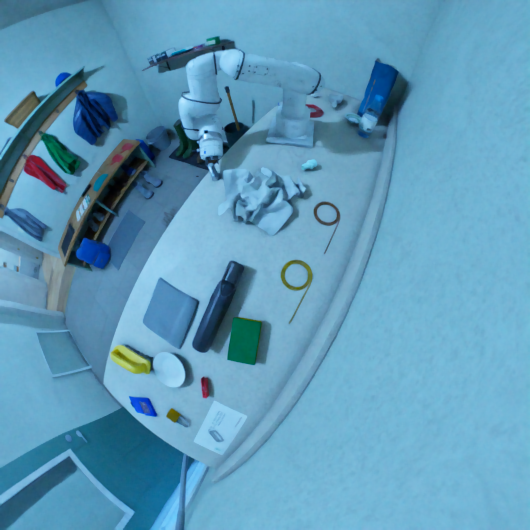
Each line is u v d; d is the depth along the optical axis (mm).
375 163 542
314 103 642
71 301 1310
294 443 190
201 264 463
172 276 456
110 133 1082
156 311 428
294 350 406
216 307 387
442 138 161
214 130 432
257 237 477
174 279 454
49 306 1271
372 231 380
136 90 944
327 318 388
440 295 124
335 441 129
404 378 115
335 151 553
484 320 55
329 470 88
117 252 1434
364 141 572
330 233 476
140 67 613
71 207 1064
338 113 622
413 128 313
